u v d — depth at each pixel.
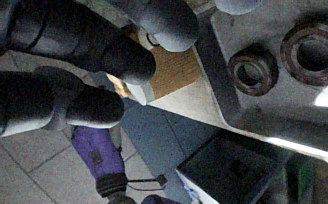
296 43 0.144
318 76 0.142
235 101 0.268
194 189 1.025
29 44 0.056
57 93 0.077
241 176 1.100
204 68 0.239
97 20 0.076
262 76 0.194
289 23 0.154
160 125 1.044
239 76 0.225
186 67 0.295
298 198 1.057
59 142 0.802
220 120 0.347
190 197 1.242
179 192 1.186
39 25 0.053
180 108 0.466
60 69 0.093
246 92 0.227
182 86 0.322
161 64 0.283
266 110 0.238
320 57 0.147
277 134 0.203
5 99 0.057
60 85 0.078
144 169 1.034
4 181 0.703
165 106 0.547
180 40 0.083
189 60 0.294
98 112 0.093
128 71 0.095
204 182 1.286
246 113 0.266
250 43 0.203
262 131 0.221
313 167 1.104
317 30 0.124
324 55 0.142
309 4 0.130
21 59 0.687
